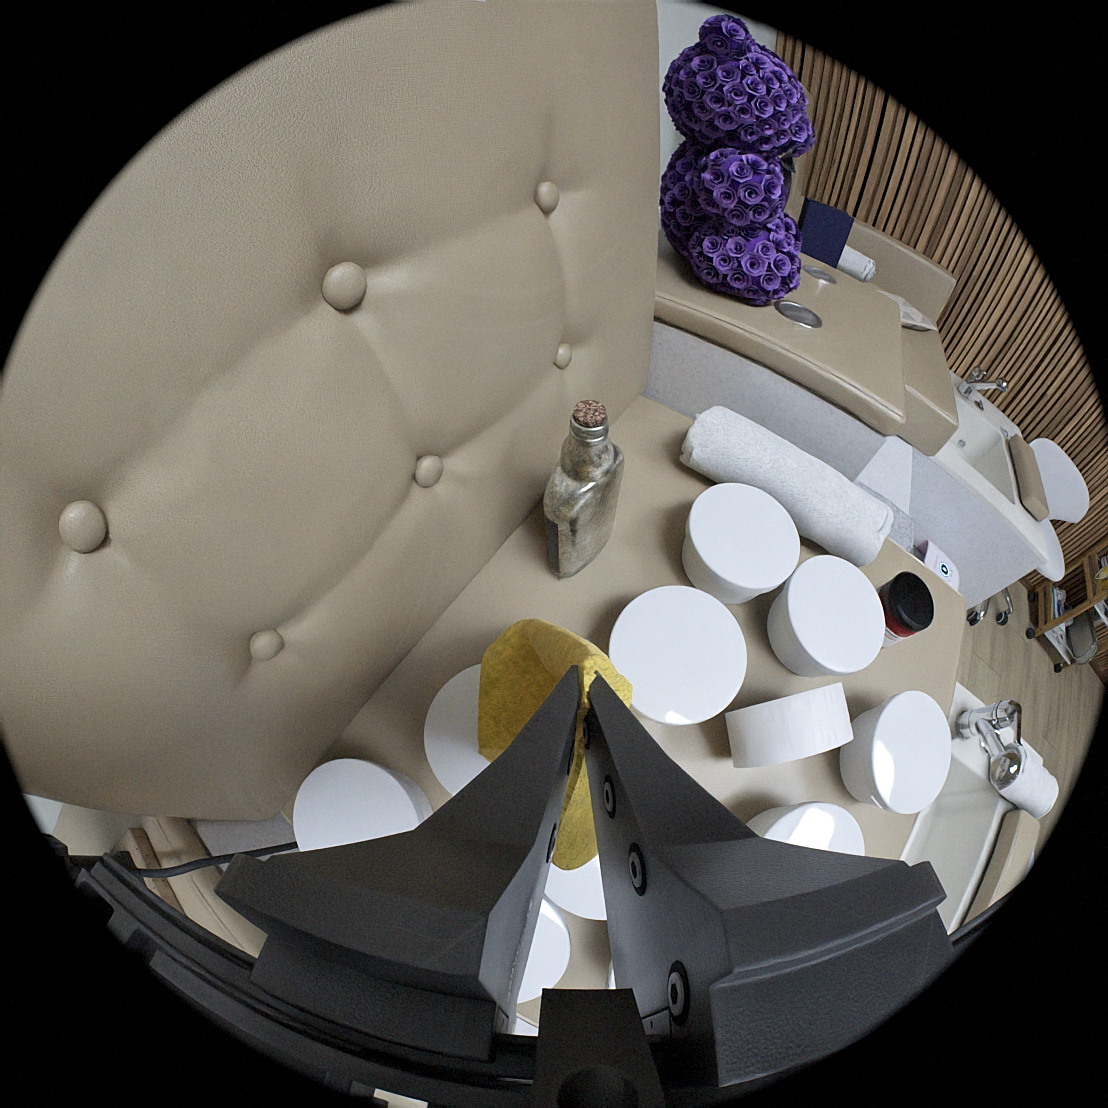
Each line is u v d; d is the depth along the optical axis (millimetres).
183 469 133
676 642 311
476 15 76
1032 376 642
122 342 81
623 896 51
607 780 65
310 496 202
